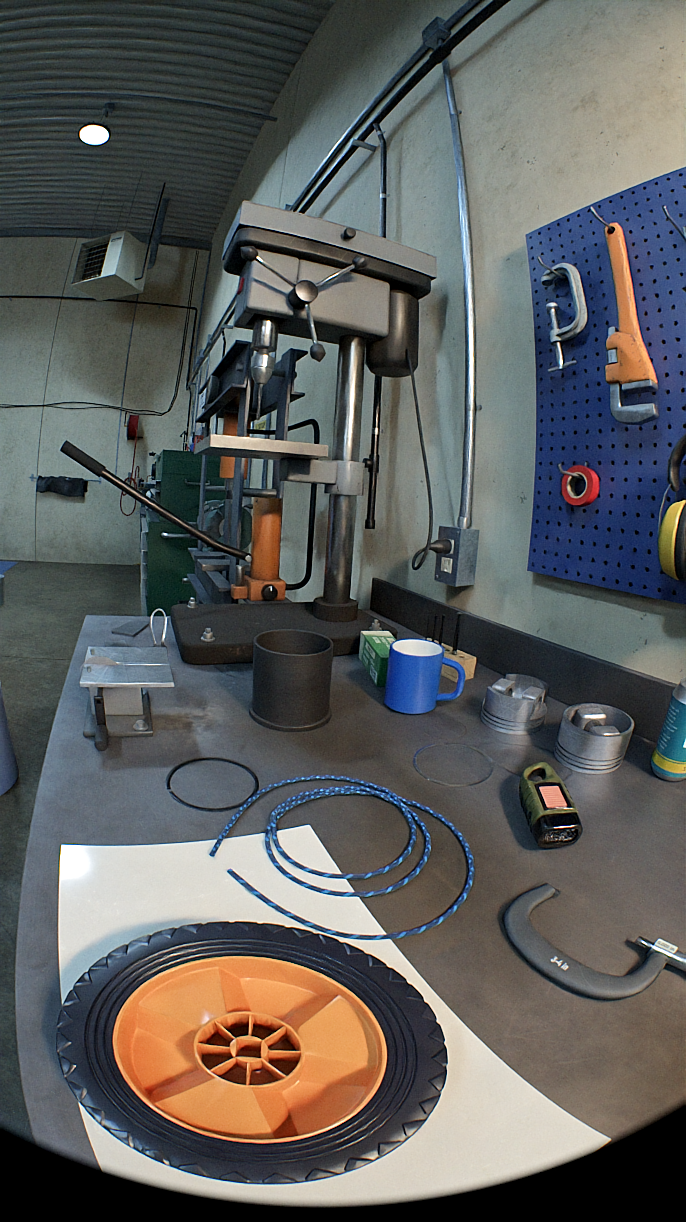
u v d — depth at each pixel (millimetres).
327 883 271
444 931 214
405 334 940
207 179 4548
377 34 1247
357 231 851
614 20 329
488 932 206
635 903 191
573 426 642
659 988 94
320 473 915
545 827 291
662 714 440
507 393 812
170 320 6096
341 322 876
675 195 392
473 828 340
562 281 636
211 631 807
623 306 502
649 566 506
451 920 225
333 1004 133
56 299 5355
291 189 2270
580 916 198
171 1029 103
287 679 537
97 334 5679
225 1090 63
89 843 274
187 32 2070
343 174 1565
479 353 884
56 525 5654
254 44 2318
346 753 490
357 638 848
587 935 176
